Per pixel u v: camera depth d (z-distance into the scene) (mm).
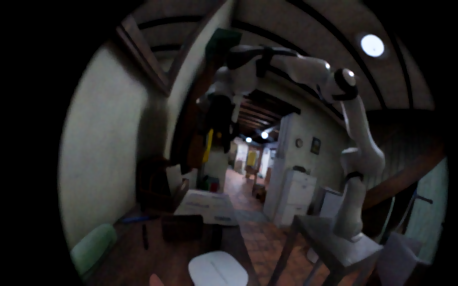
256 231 1815
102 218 100
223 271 177
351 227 368
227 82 323
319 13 295
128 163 205
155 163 348
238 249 257
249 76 310
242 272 186
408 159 888
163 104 322
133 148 217
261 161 9126
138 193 272
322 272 1042
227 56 244
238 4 381
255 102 1977
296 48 856
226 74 328
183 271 150
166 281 115
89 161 63
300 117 2015
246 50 231
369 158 308
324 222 544
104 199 113
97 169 89
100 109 62
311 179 2041
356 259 243
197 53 399
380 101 833
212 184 1390
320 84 358
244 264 214
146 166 284
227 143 318
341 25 306
